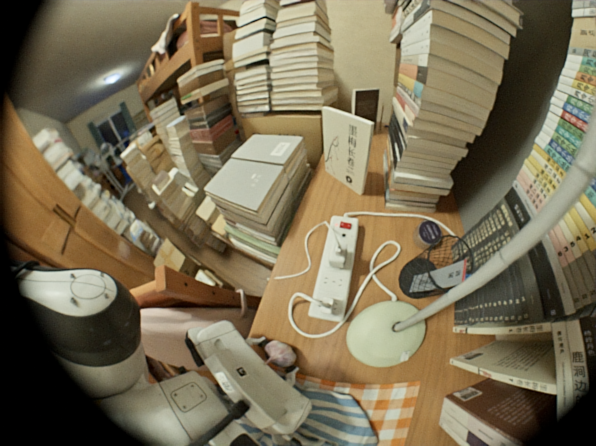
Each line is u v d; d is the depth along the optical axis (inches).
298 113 25.43
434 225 11.84
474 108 6.25
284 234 15.93
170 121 23.13
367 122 11.66
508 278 2.79
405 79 10.45
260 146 17.56
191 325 3.04
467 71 5.03
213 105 20.23
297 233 13.18
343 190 17.32
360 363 3.84
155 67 19.44
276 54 18.29
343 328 6.46
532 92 3.43
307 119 24.07
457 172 15.83
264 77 20.51
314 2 12.93
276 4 15.42
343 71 65.92
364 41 53.08
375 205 15.62
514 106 5.88
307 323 6.73
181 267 17.04
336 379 2.73
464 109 6.60
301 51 17.64
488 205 9.02
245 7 12.89
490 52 3.43
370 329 5.48
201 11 11.34
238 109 24.87
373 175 19.13
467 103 6.28
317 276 10.06
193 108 19.43
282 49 17.81
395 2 9.49
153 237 19.69
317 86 21.37
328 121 14.84
